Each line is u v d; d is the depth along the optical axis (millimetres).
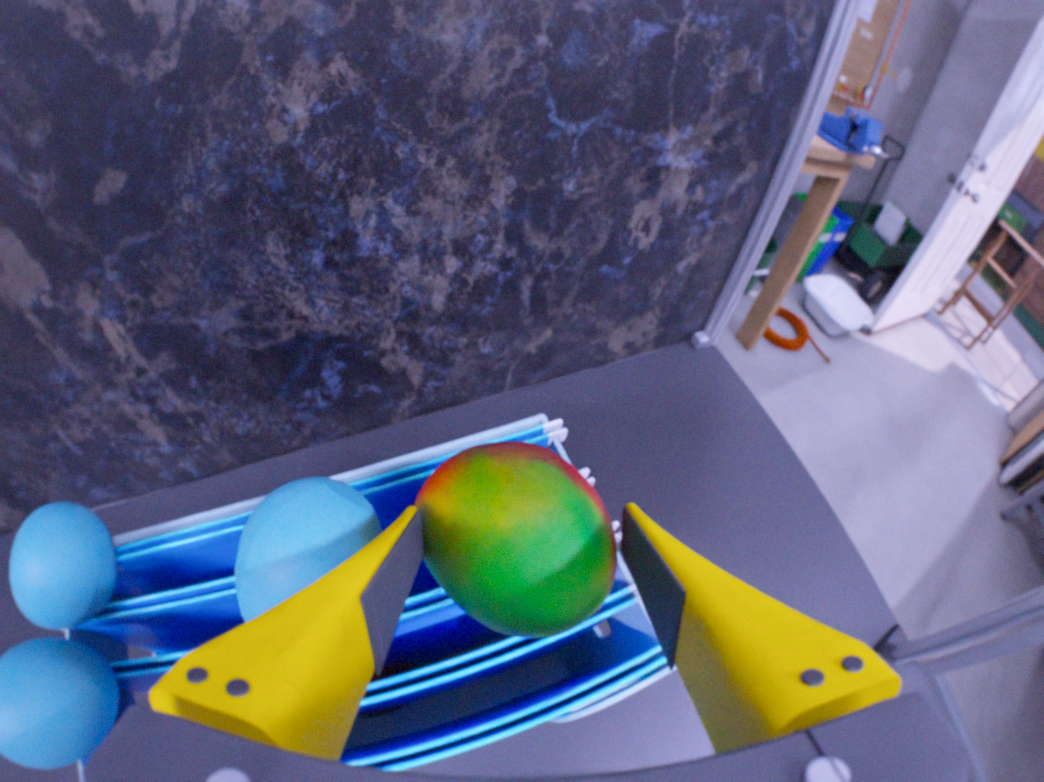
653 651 177
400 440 511
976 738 721
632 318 555
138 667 140
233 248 278
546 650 287
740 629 73
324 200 287
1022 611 213
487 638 355
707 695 73
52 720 77
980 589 1079
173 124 189
